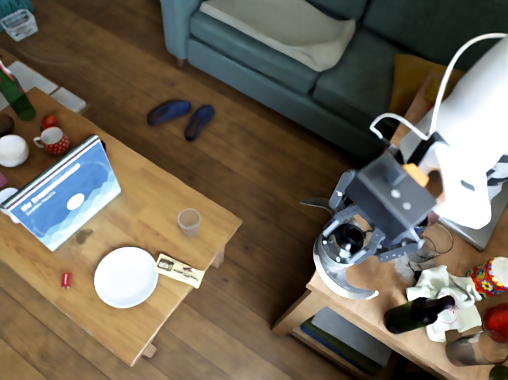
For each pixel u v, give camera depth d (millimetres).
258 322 1589
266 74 1878
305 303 1042
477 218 348
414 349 807
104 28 2405
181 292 1177
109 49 2311
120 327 1103
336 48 1743
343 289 537
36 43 2274
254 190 1913
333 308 981
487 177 387
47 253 1188
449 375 797
